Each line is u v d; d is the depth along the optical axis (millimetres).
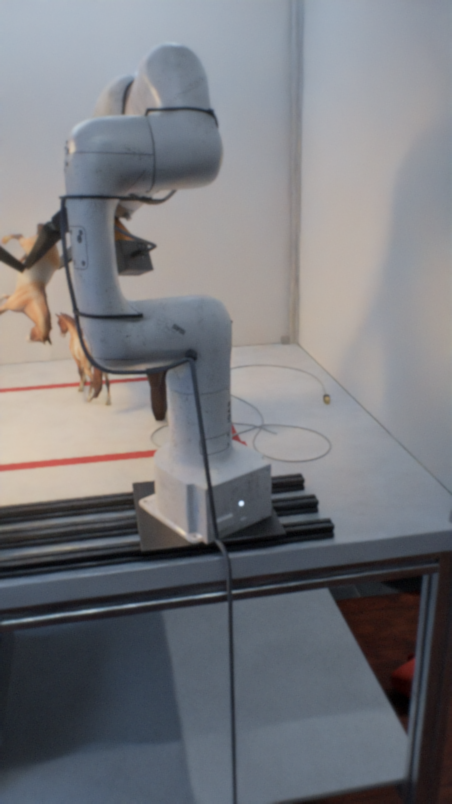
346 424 1247
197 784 1144
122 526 915
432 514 954
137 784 1147
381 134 1131
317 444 1172
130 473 1089
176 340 803
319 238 1484
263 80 1504
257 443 1181
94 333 781
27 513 955
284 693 1323
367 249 1231
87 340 799
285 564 890
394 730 1236
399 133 1067
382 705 1290
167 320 798
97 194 736
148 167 749
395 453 1133
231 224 1601
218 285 1645
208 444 862
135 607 883
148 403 1366
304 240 1590
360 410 1306
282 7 1461
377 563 928
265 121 1535
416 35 987
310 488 1030
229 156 1547
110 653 1435
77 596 850
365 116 1188
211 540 854
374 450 1145
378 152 1149
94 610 875
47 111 1450
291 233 1616
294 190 1579
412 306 1076
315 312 1557
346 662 1395
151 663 1406
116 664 1405
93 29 1412
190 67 771
